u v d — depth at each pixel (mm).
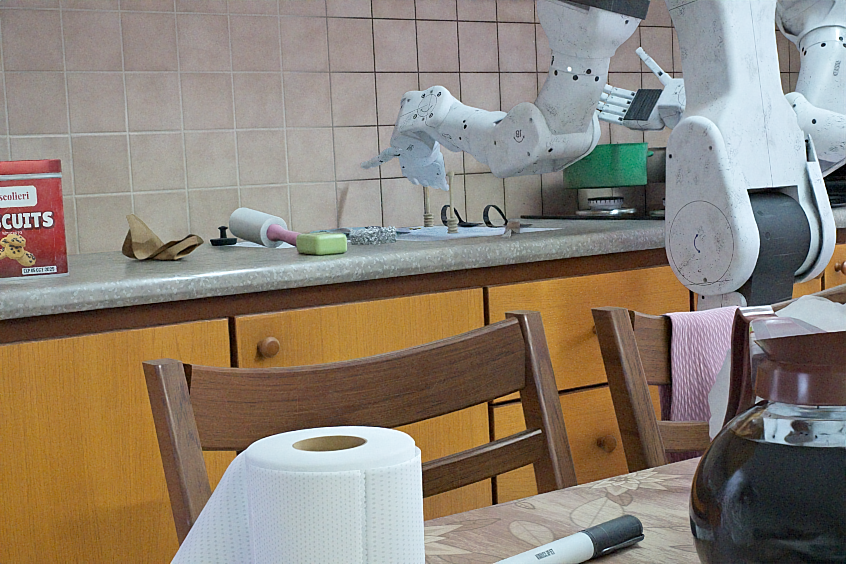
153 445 1686
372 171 2567
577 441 2119
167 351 1691
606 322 1287
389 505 682
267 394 1153
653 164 2818
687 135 1913
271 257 1903
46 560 1610
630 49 2958
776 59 1958
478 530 974
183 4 2316
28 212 1703
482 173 2727
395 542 685
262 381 1149
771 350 751
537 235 2122
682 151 1924
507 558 840
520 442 1268
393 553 685
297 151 2466
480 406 1998
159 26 2292
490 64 2726
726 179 1864
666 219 1964
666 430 1306
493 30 2726
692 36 1956
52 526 1612
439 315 1944
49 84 2183
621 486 1082
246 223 2114
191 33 2328
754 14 1937
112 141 2252
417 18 2612
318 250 1889
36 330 1609
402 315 1905
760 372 764
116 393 1653
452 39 2665
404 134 2233
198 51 2338
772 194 1967
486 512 1022
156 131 2298
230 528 758
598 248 2099
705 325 1376
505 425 2029
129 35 2260
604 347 1294
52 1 2179
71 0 2198
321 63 2488
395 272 1873
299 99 2463
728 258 1871
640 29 2973
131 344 1661
